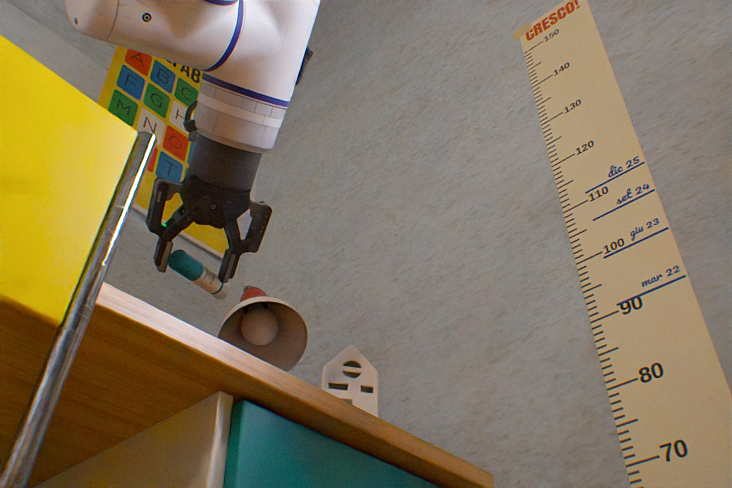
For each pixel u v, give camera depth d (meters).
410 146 1.465
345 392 0.871
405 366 1.178
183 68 1.820
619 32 1.209
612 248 1.010
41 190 0.471
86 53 1.578
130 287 1.393
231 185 0.800
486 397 1.037
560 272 1.054
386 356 1.219
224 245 1.651
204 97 0.778
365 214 1.458
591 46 1.237
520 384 1.008
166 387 0.687
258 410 0.695
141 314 0.609
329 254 1.477
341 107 1.738
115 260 1.393
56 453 0.796
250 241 0.863
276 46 0.756
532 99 1.278
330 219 1.537
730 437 0.787
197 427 0.689
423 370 1.146
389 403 1.162
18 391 0.685
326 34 1.995
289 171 1.763
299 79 0.814
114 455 0.770
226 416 0.685
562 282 1.043
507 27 1.432
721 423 0.801
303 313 1.441
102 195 0.507
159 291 1.445
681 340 0.878
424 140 1.441
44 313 0.453
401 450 0.814
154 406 0.716
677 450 0.819
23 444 0.421
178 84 1.777
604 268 1.003
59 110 0.496
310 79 1.928
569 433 0.922
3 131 0.461
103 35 0.658
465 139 1.354
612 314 0.960
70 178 0.490
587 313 0.989
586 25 1.272
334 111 1.753
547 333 1.018
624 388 0.898
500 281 1.125
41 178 0.474
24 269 0.450
